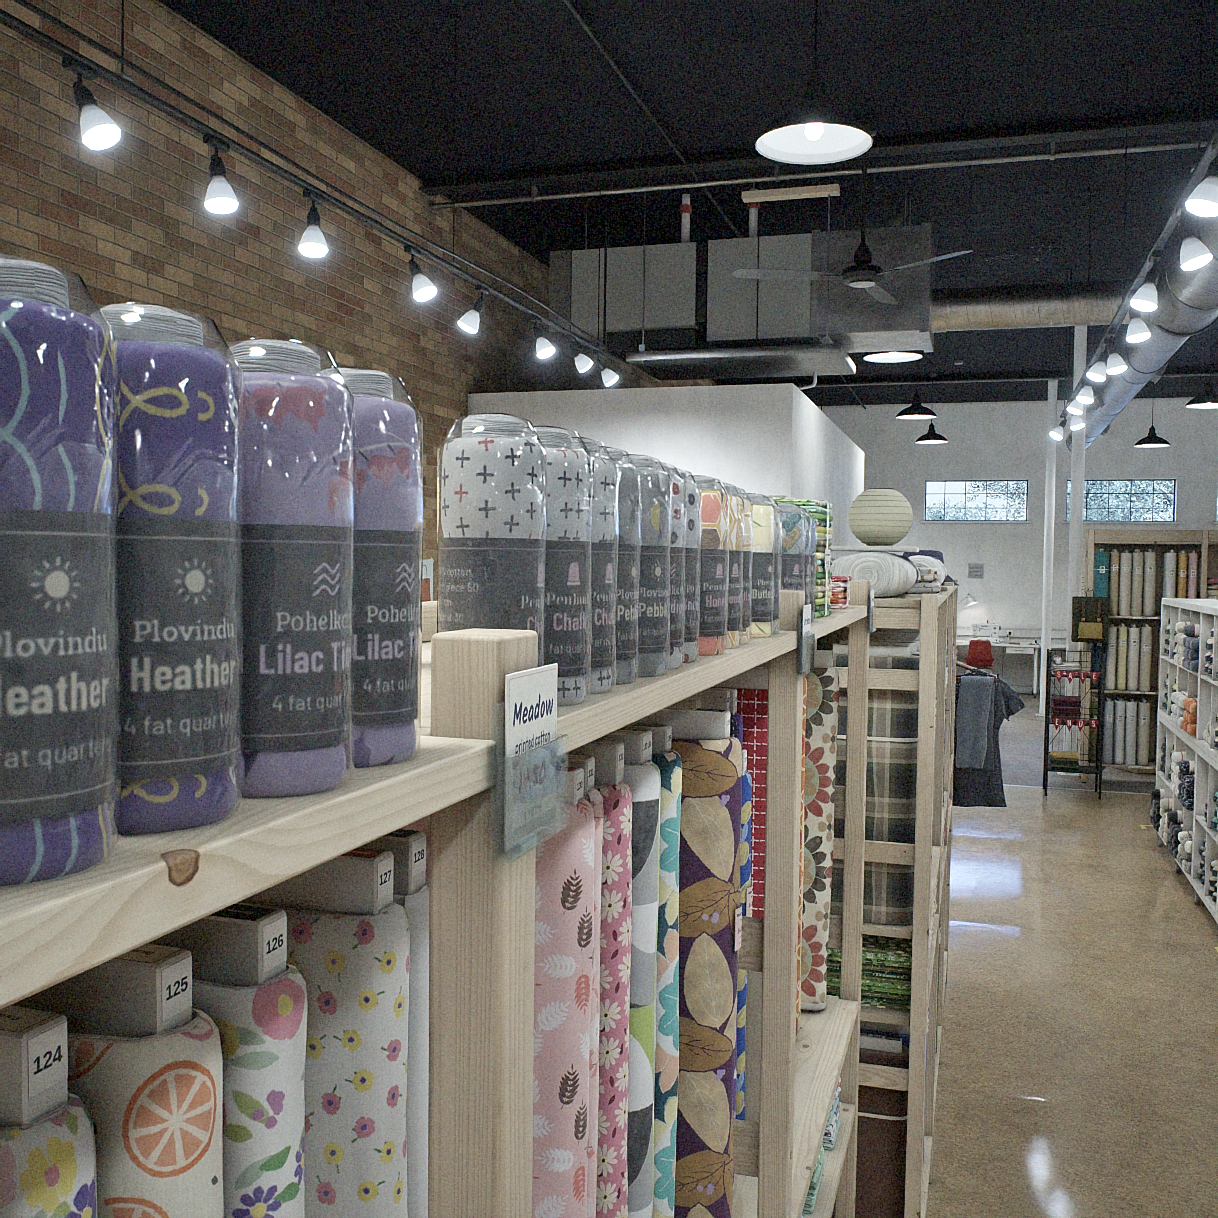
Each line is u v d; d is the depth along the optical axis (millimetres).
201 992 485
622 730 1055
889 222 8008
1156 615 10059
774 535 1269
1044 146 6586
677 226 8250
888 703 2665
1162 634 7752
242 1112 479
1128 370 9213
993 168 6972
